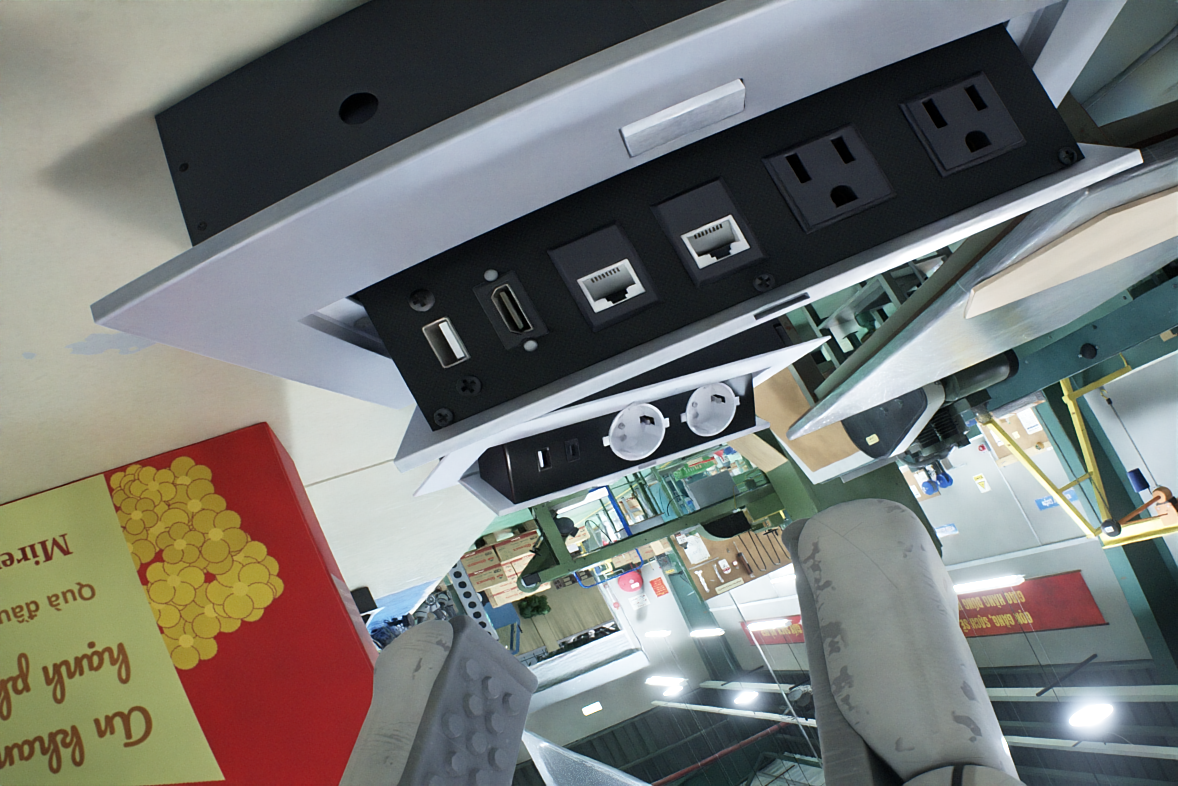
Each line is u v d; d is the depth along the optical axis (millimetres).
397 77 182
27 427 340
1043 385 3302
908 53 190
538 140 171
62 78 170
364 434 576
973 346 1326
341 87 185
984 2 176
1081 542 8087
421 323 222
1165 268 3425
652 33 155
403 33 185
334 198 162
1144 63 2457
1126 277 1281
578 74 157
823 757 57
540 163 181
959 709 56
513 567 14177
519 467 498
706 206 212
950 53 205
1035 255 677
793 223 212
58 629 399
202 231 185
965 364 1658
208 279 172
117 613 410
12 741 372
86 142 194
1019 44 223
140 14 163
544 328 218
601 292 224
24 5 145
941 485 4853
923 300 1021
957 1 172
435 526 1207
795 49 171
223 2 170
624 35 173
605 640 17328
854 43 177
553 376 220
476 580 9199
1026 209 199
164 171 221
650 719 17014
